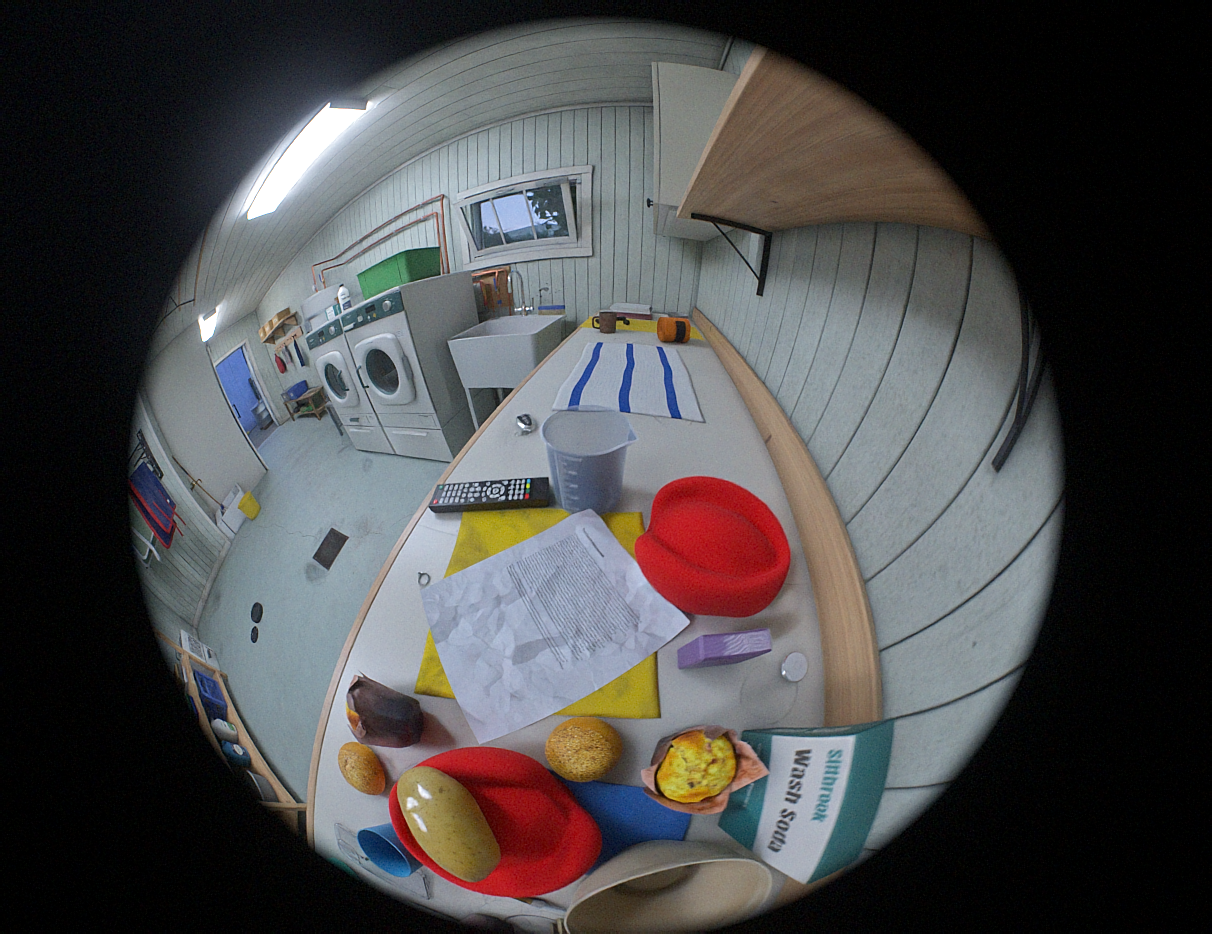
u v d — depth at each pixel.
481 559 0.336
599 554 0.347
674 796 0.100
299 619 0.814
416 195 0.928
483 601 0.294
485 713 0.196
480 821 0.062
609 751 0.158
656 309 1.571
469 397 1.610
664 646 0.260
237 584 0.721
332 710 0.138
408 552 0.336
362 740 0.101
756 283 0.552
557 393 0.670
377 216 0.985
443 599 0.289
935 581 0.095
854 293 0.202
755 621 0.270
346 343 1.145
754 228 0.397
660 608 0.288
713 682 0.223
